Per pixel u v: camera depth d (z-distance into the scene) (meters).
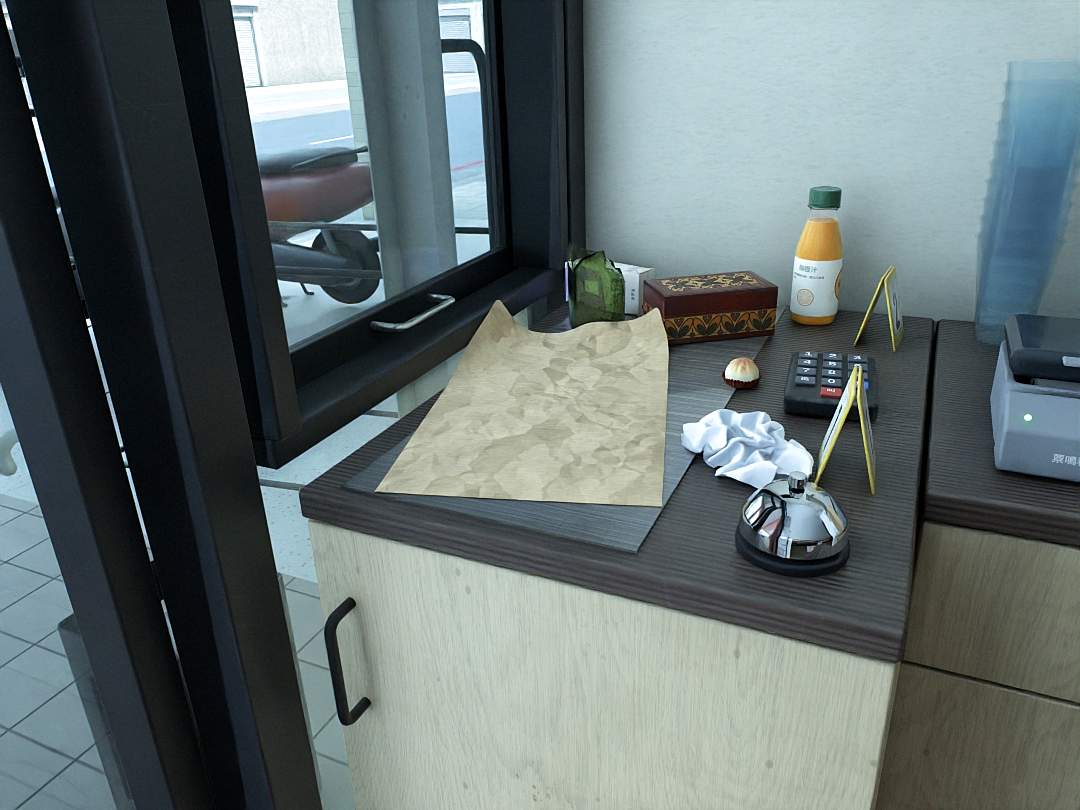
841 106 1.069
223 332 0.637
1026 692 0.738
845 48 1.043
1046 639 0.708
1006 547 0.693
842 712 0.586
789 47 1.069
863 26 1.026
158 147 0.561
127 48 0.530
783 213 1.150
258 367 0.691
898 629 0.541
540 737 0.730
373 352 0.918
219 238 0.654
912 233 1.090
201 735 0.782
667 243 1.237
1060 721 0.731
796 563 0.595
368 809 0.890
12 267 0.547
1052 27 0.948
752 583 0.590
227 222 0.644
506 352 1.032
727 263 1.210
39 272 0.560
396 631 0.759
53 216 0.563
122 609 0.661
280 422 0.710
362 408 0.832
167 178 0.571
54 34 0.526
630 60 1.159
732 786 0.656
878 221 1.102
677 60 1.133
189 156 0.585
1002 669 0.736
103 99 0.529
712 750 0.651
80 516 0.627
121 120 0.533
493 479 0.736
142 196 0.555
